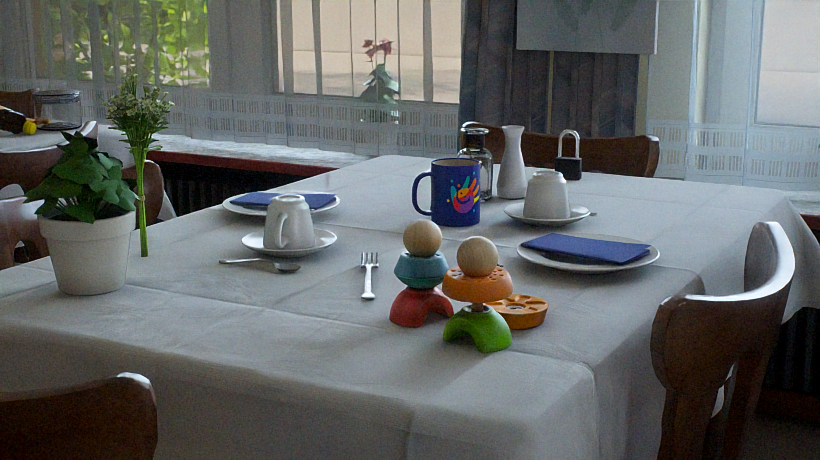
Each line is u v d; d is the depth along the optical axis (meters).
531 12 2.853
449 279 1.266
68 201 1.468
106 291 1.491
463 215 1.852
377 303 1.448
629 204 2.018
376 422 1.125
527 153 2.501
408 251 1.360
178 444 1.259
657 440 1.444
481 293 1.247
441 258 1.358
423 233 1.343
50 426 0.998
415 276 1.342
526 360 1.242
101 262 1.472
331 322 1.374
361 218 1.918
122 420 0.999
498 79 3.008
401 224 1.875
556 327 1.353
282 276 1.572
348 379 1.188
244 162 3.363
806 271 2.152
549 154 2.485
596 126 2.891
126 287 1.523
